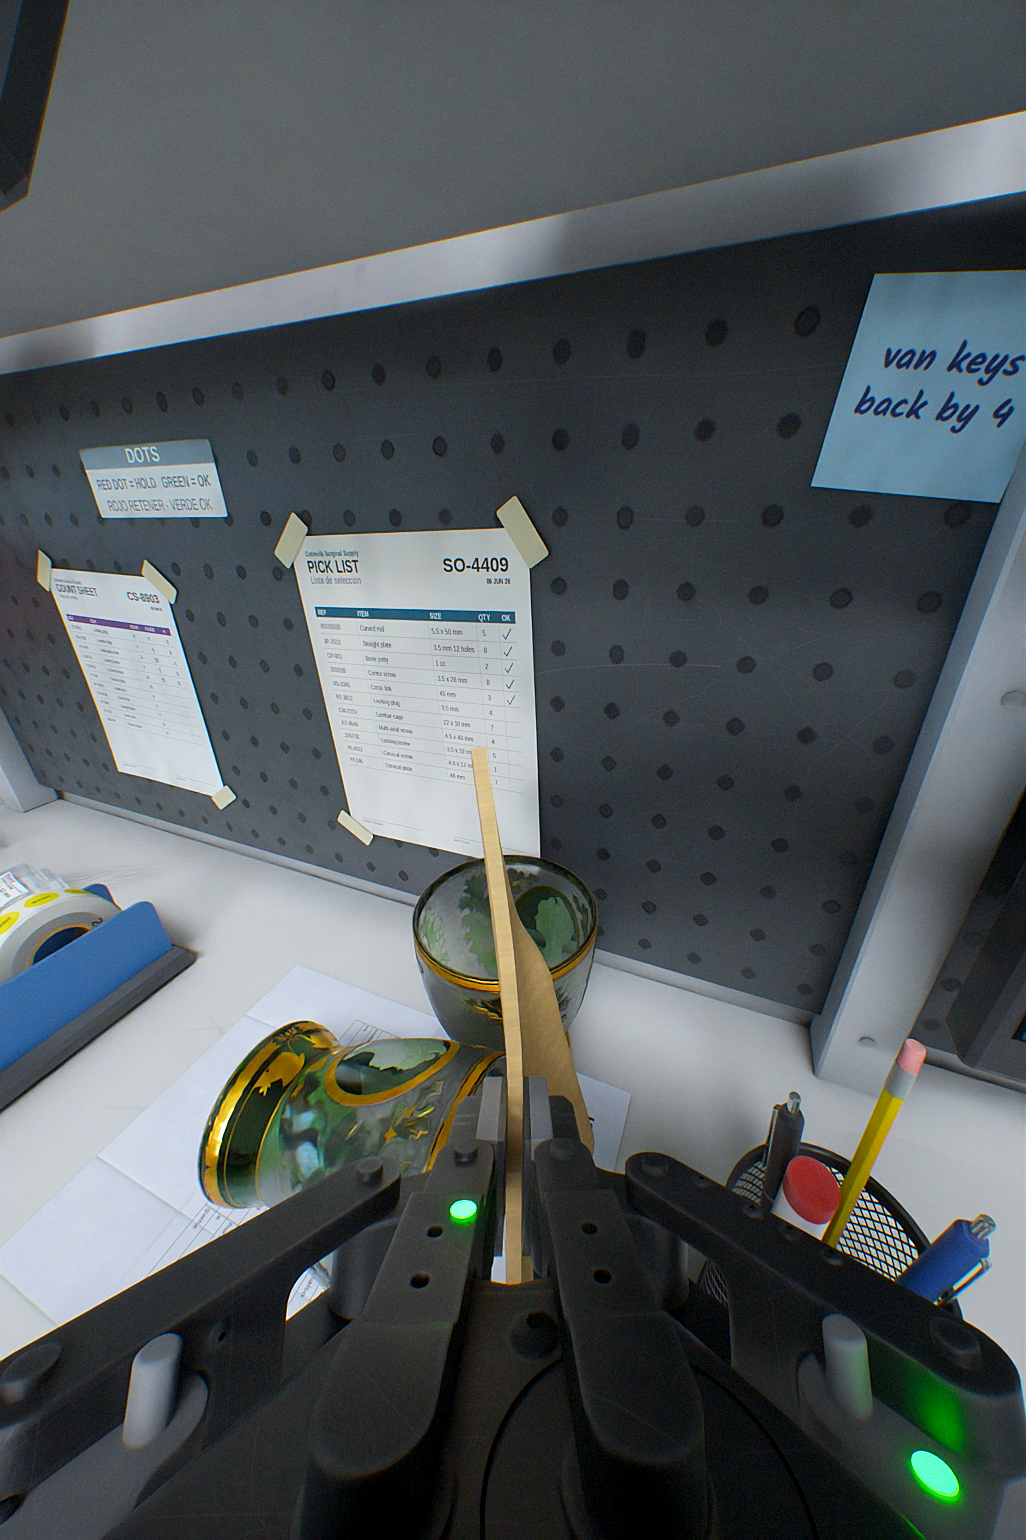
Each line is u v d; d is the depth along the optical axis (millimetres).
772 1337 74
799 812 305
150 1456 57
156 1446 58
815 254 208
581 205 204
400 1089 234
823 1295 71
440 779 401
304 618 389
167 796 569
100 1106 333
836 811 297
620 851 366
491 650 337
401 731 396
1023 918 212
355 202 202
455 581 327
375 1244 90
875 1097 337
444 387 283
